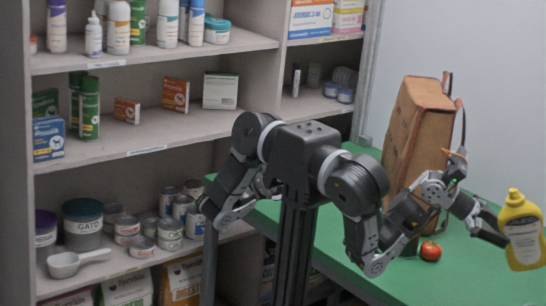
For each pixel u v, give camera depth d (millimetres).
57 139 2078
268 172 1629
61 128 2074
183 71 2627
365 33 2608
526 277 1950
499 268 1980
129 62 2099
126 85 2494
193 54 2234
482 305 1803
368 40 2614
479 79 2331
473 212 1615
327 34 2597
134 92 2524
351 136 2747
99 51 2062
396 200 1640
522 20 2184
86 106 2191
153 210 2738
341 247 2003
